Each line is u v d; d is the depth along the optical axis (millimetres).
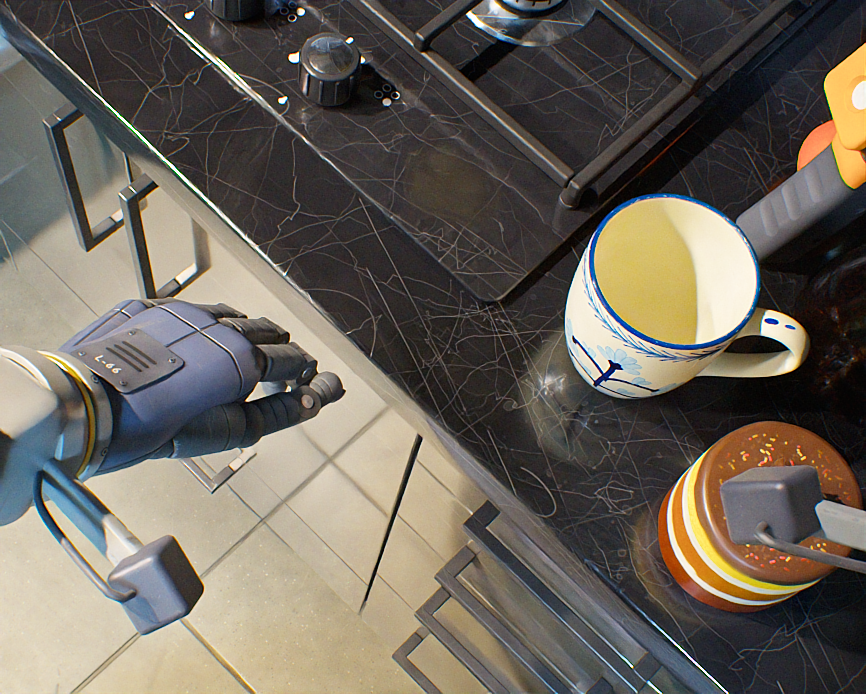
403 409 724
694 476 632
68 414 481
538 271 741
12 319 1633
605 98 784
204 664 1489
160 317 573
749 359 673
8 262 1545
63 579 1511
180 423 543
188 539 1545
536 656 1000
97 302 1319
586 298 632
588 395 713
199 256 941
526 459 694
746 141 793
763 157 789
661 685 828
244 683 1488
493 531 868
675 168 779
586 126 775
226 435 564
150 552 434
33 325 1633
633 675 767
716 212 643
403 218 736
